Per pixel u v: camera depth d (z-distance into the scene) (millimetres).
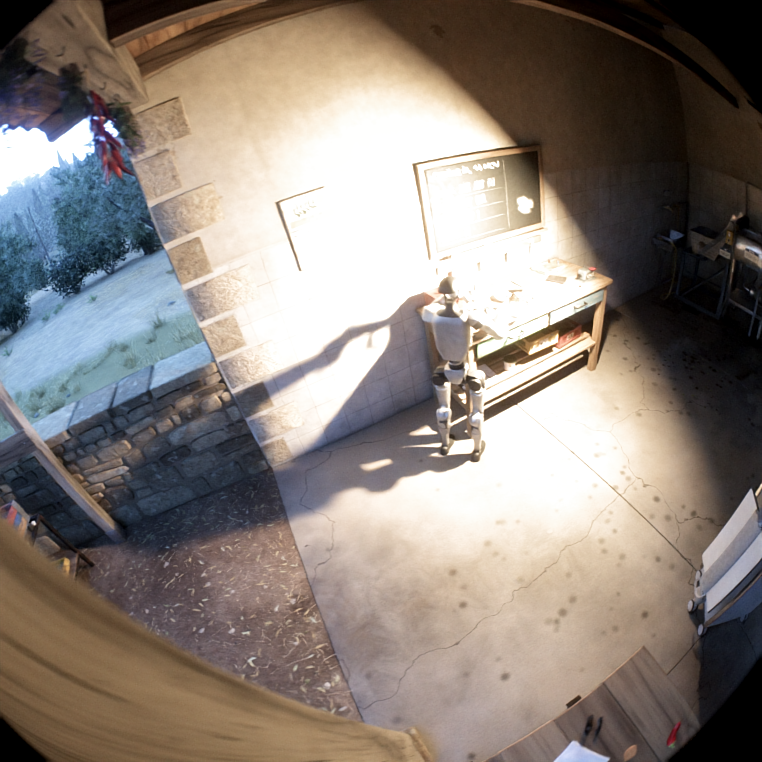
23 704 64
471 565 1971
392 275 2497
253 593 2103
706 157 2697
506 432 2699
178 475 2652
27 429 1898
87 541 2634
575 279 2561
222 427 2616
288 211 2033
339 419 2944
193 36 1272
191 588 2186
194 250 1948
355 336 2629
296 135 1835
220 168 1786
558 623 1561
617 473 2149
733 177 2436
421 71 1842
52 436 2109
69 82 509
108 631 166
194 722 183
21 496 2177
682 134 2788
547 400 2847
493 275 2804
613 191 2829
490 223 2532
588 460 2301
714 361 2613
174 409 2393
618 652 1313
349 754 424
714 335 2875
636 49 2049
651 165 2843
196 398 2431
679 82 2343
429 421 2985
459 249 2543
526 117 2209
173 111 1524
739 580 865
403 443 2862
